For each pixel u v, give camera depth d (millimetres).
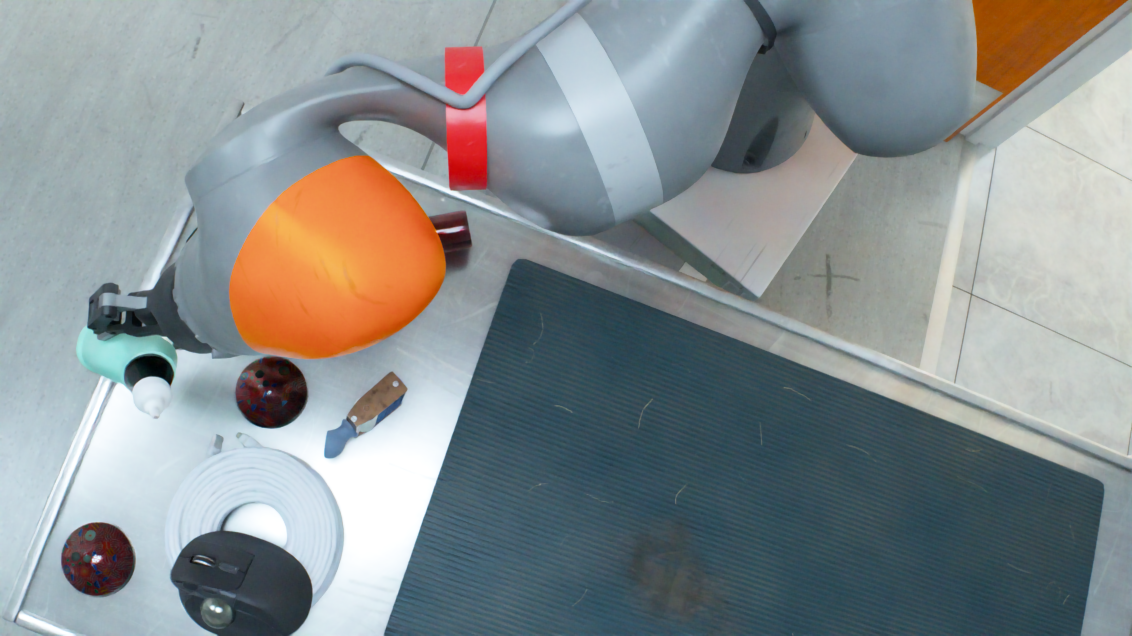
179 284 689
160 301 745
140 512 1004
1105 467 1277
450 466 1083
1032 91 2175
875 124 659
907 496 1194
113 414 1022
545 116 600
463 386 1114
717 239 1314
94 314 770
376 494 1064
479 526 1074
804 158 1375
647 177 627
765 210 1341
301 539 981
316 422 1069
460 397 1110
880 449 1201
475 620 1048
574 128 601
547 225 653
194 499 969
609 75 602
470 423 1100
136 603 980
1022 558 1209
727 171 1343
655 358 1166
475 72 610
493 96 606
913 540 1181
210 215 611
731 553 1128
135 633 972
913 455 1209
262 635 922
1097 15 1849
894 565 1168
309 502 991
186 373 1050
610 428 1133
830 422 1195
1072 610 1207
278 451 998
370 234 599
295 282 590
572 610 1073
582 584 1082
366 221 601
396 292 605
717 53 611
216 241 609
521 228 1176
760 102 1228
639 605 1090
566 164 607
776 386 1191
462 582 1055
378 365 1099
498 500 1085
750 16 612
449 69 611
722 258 1308
